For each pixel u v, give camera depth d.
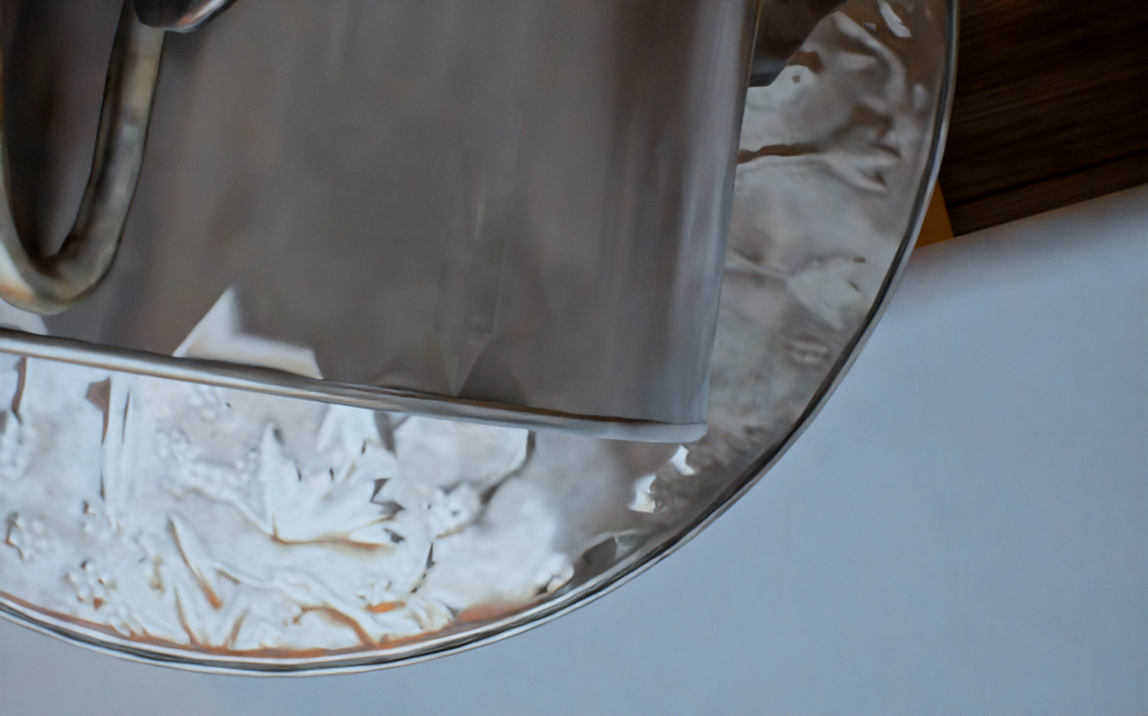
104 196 0.079
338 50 0.081
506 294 0.084
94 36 0.080
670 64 0.089
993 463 0.168
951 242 0.174
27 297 0.077
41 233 0.079
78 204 0.079
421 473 0.131
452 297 0.083
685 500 0.135
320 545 0.132
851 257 0.134
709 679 0.166
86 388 0.129
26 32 0.080
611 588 0.135
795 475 0.169
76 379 0.129
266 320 0.080
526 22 0.084
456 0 0.083
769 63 0.128
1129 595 0.166
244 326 0.080
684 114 0.091
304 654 0.134
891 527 0.168
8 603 0.134
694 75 0.091
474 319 0.084
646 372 0.090
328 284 0.081
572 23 0.085
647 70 0.088
